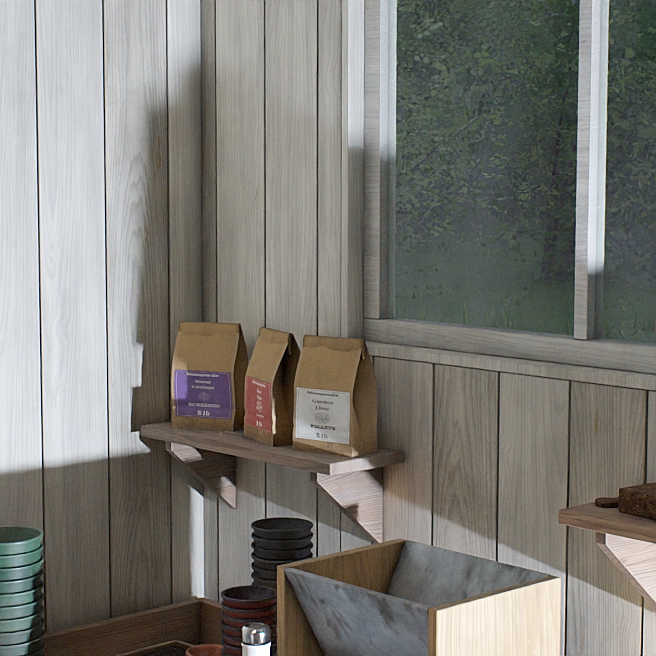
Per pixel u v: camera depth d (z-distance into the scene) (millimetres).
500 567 2367
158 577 2987
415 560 2483
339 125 2700
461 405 2537
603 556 2347
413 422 2618
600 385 2330
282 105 2804
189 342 2857
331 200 2728
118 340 2884
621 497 2161
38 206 2751
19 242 2728
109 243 2854
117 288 2874
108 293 2861
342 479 2613
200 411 2845
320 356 2619
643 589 2222
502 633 2212
